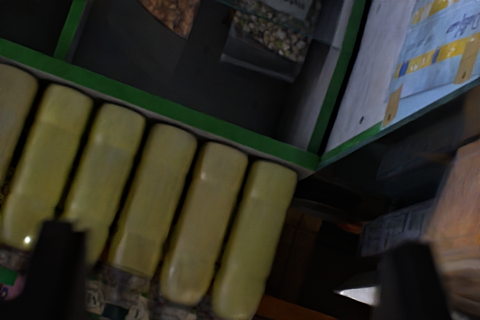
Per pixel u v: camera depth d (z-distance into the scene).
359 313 1.970
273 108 1.899
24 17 1.820
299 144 1.638
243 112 1.885
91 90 1.490
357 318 1.967
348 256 1.983
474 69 1.029
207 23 1.896
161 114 1.500
